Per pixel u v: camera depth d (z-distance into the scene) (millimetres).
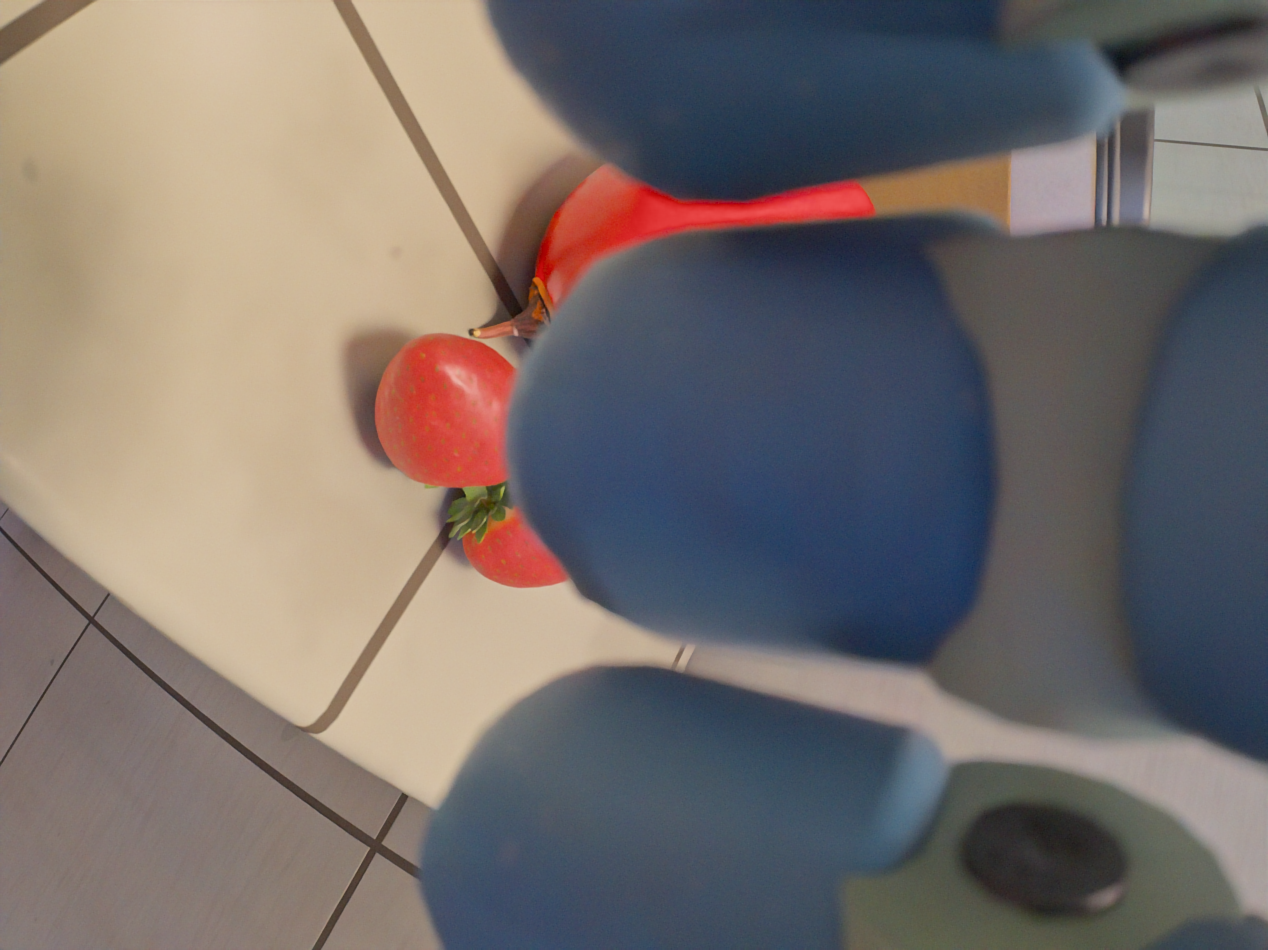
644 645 200
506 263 136
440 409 102
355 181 106
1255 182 268
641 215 115
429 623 134
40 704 326
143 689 305
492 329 131
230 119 87
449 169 121
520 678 158
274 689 108
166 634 95
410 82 110
